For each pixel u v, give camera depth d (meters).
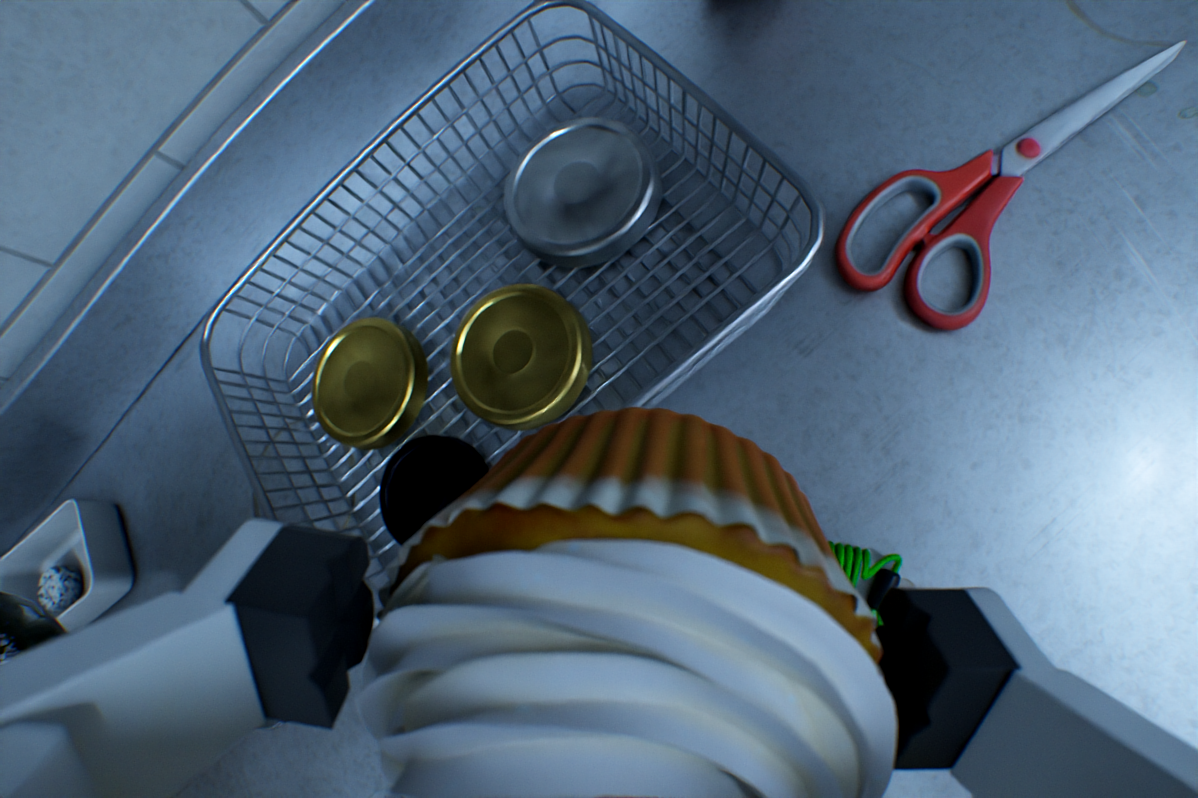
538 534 0.061
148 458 0.397
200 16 0.267
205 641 0.052
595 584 0.053
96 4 0.240
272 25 0.294
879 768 0.059
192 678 0.052
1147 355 0.234
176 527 0.376
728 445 0.078
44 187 0.280
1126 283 0.242
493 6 0.352
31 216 0.286
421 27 0.335
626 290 0.306
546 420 0.300
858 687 0.055
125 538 0.392
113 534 0.380
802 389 0.279
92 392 0.377
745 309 0.232
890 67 0.292
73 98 0.260
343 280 0.366
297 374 0.359
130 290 0.341
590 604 0.053
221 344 0.391
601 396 0.305
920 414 0.262
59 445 0.389
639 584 0.051
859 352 0.274
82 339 0.342
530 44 0.361
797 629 0.054
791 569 0.060
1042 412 0.245
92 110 0.268
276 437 0.361
